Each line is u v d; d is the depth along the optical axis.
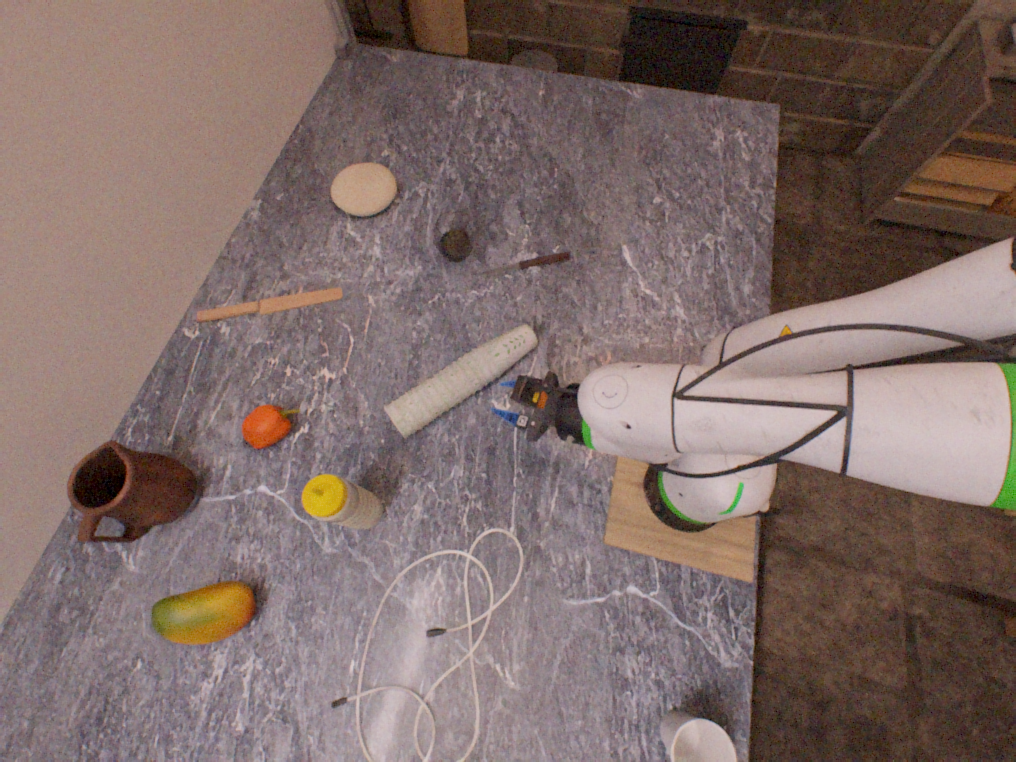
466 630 0.805
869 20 1.822
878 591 1.584
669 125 1.257
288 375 1.000
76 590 0.846
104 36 0.782
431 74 1.361
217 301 1.077
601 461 0.912
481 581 0.835
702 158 1.209
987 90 1.616
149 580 0.849
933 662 1.500
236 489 0.909
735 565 0.824
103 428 0.935
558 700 0.763
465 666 0.785
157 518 0.816
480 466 0.914
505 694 0.768
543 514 0.877
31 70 0.697
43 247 0.763
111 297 0.892
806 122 2.233
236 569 0.853
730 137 1.235
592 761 0.731
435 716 0.759
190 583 0.846
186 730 0.760
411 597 0.828
